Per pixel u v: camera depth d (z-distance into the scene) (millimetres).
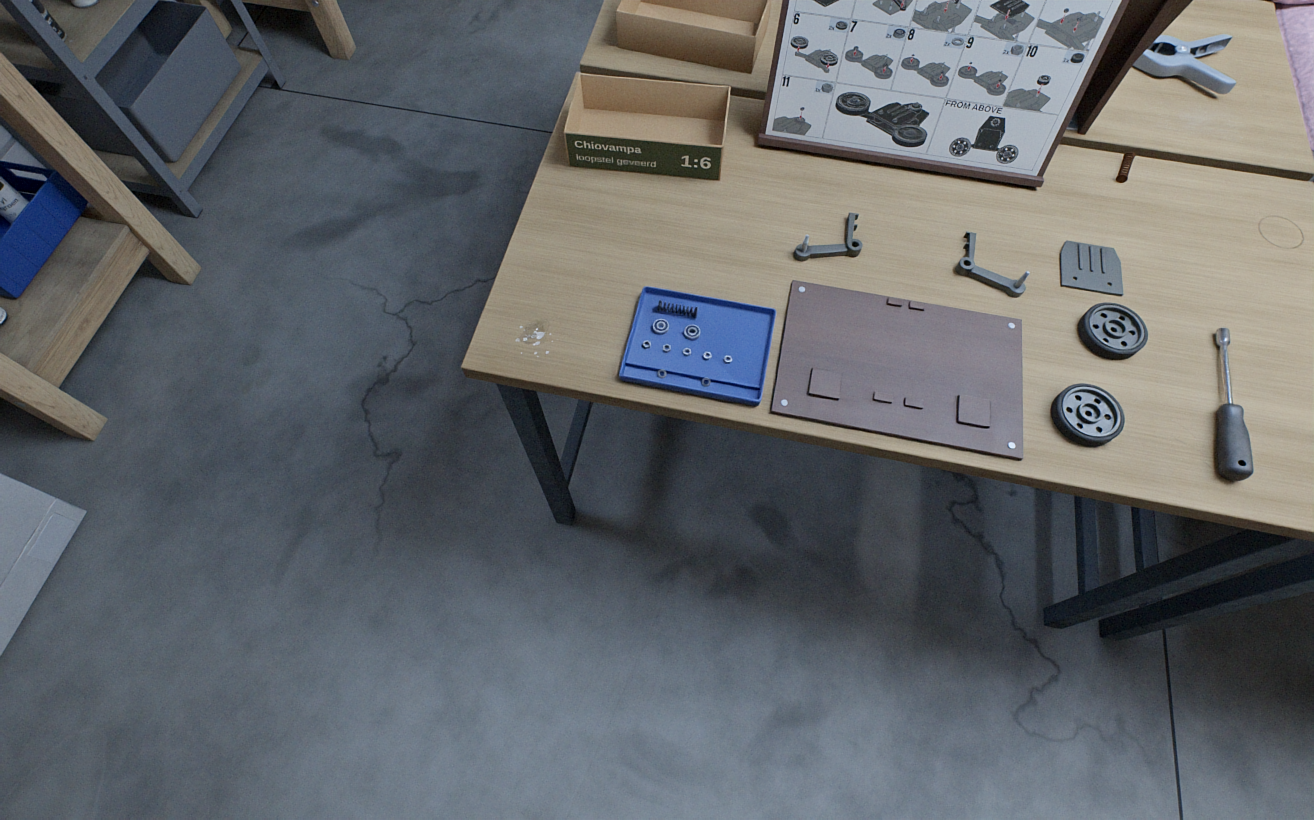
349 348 1915
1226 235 1075
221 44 2127
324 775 1462
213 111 2144
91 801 1442
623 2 1218
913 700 1526
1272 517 879
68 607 1612
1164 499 889
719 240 1070
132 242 1814
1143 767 1469
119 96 2159
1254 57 1250
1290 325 1003
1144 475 903
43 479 1749
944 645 1576
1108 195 1110
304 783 1456
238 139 2257
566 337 994
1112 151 1174
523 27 2496
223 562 1658
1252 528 897
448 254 2055
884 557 1663
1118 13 940
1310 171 1132
